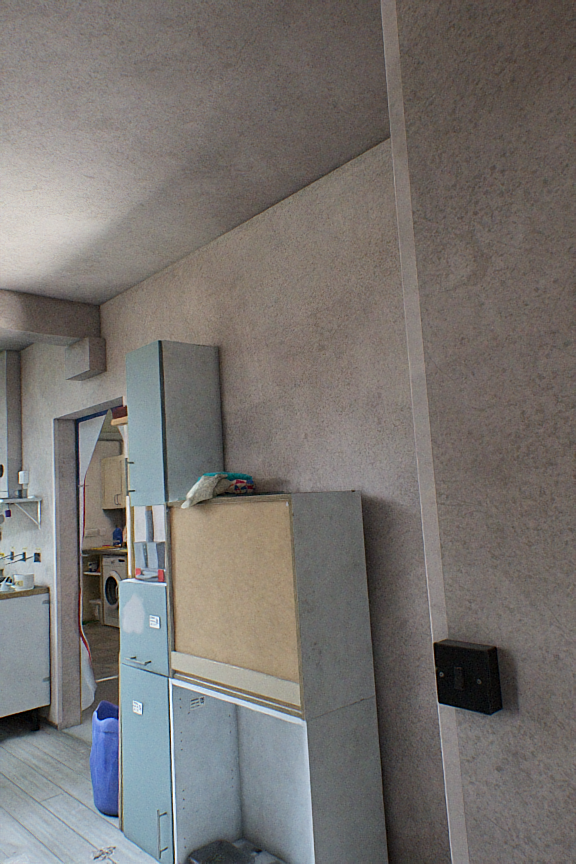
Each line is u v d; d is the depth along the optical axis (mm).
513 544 890
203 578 2463
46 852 2741
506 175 915
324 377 2498
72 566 4416
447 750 958
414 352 1023
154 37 1741
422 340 1013
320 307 2526
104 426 5640
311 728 2016
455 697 913
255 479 2794
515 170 905
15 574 4638
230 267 2975
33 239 2959
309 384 2559
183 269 3273
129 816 2793
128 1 1616
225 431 2967
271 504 2173
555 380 853
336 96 2038
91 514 8611
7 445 4798
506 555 897
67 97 1969
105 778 3017
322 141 2287
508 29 922
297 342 2619
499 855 895
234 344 2935
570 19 856
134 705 2789
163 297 3410
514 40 914
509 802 886
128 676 2842
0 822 3036
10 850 2780
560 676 838
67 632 4340
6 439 4807
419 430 1011
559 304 852
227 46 1790
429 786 2090
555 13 871
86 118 2077
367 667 2205
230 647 2322
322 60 1869
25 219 2756
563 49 861
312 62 1875
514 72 912
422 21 1034
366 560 2312
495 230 925
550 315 861
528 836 865
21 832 2927
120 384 3740
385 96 2054
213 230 2969
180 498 2791
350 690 2139
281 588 2123
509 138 914
